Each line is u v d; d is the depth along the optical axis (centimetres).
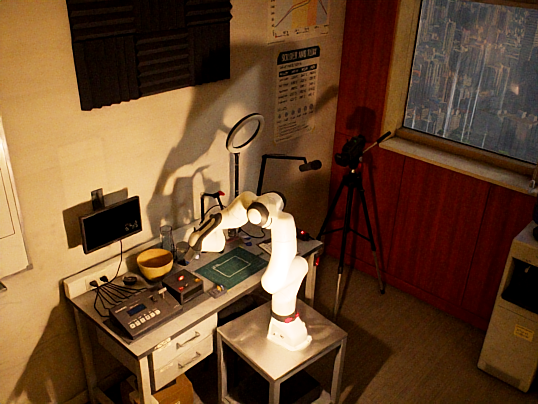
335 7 348.8
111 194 266.1
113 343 263.1
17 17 205.1
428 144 370.7
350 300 390.6
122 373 313.6
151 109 266.7
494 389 319.8
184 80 273.3
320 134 385.5
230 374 322.7
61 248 255.0
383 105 362.1
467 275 361.9
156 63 258.1
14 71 211.1
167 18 251.2
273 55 320.0
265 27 307.0
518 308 299.7
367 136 379.2
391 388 317.6
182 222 310.3
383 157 376.0
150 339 238.1
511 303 301.7
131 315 243.4
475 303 365.0
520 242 286.5
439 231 365.2
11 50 207.6
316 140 384.3
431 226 368.2
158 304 252.0
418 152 359.2
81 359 288.1
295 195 388.1
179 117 282.0
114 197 268.1
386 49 346.7
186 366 259.1
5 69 208.3
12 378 259.2
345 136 392.3
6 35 204.4
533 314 294.9
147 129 269.1
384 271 409.6
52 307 262.6
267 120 336.2
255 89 318.4
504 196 326.1
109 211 253.7
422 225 372.8
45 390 276.9
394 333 360.6
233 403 276.0
